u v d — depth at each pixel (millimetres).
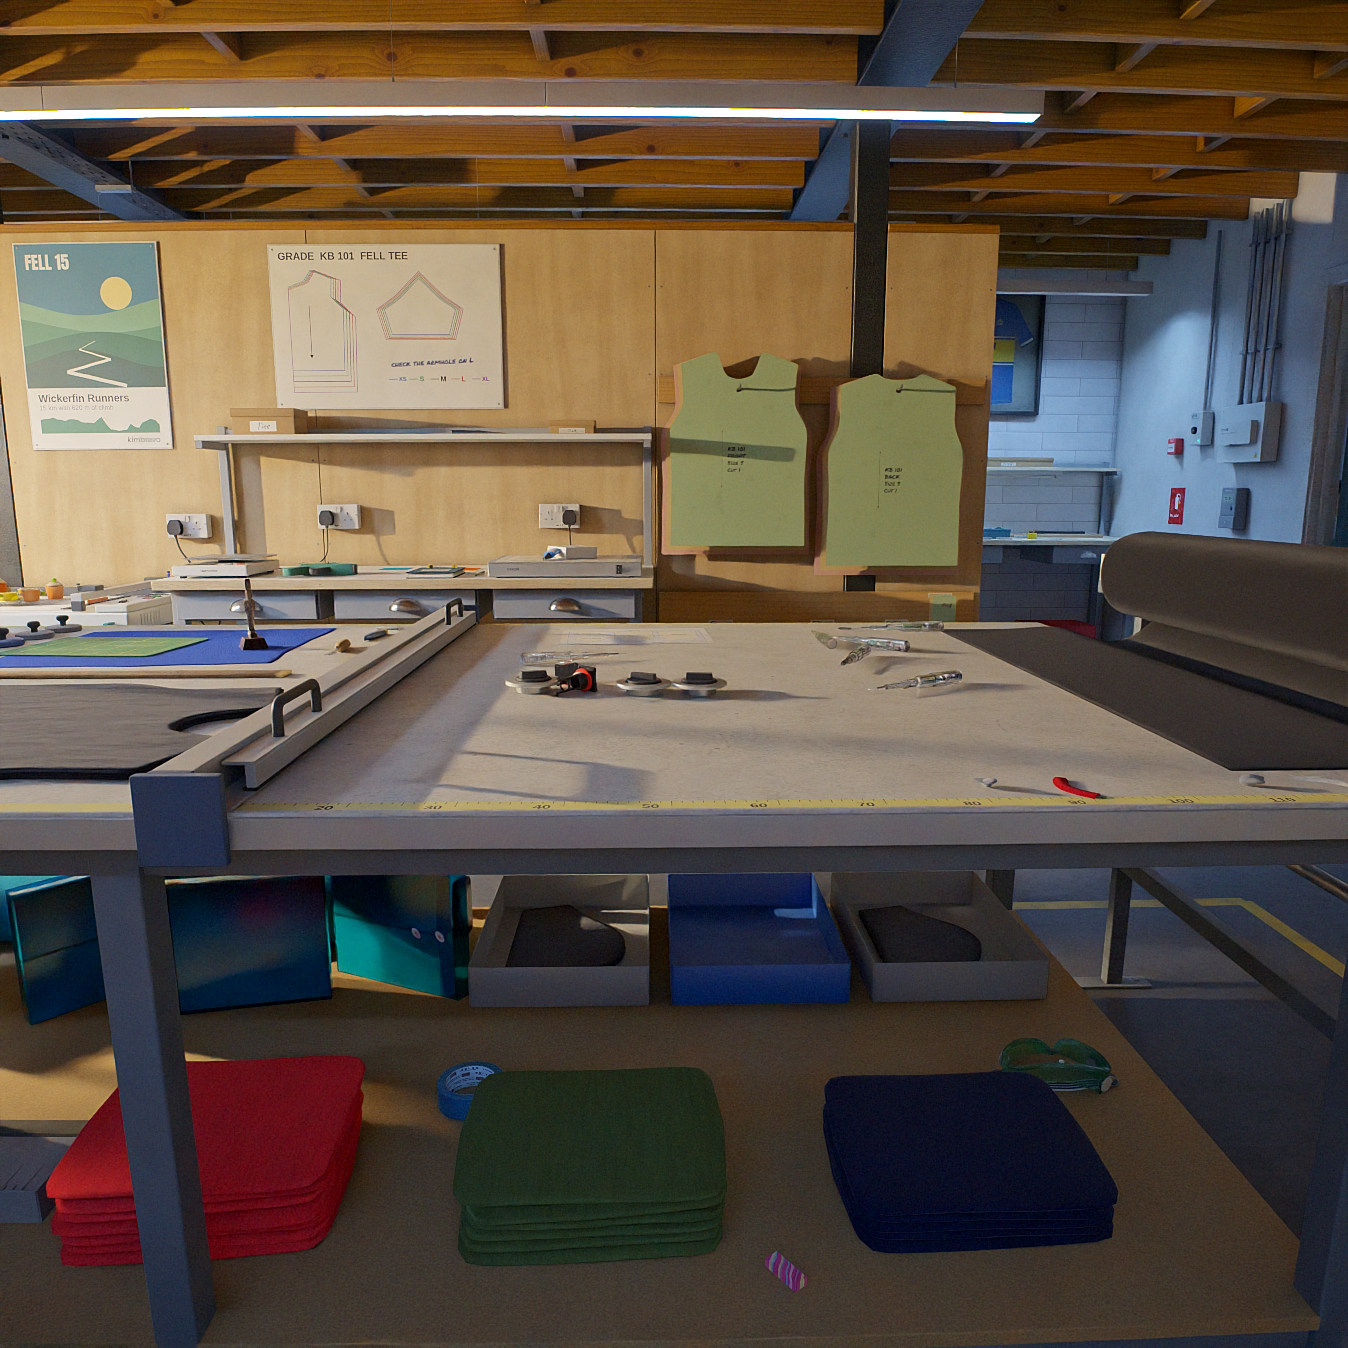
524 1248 1177
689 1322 1098
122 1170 1180
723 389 3400
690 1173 1217
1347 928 2636
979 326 3491
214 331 3429
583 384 3496
